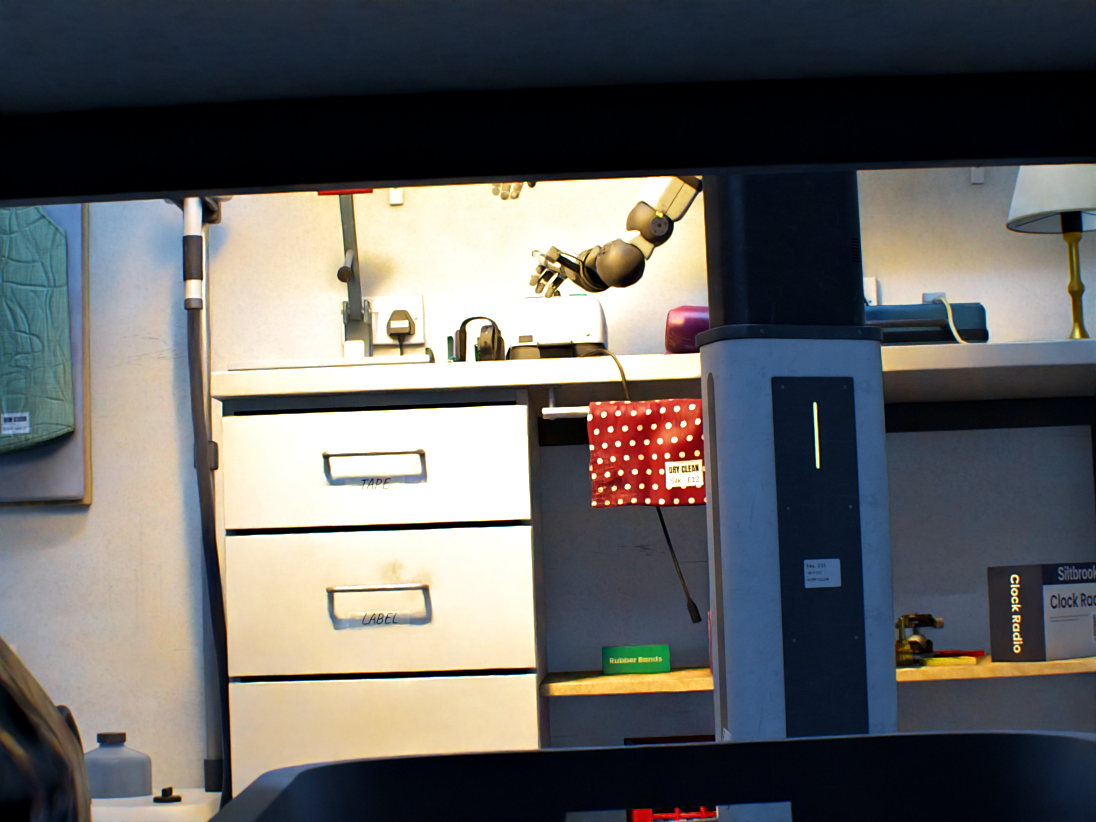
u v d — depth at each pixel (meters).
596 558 3.597
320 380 3.031
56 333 3.565
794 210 2.386
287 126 1.150
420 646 3.014
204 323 3.499
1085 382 3.281
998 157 1.138
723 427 2.339
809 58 1.102
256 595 3.028
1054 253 3.626
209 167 1.149
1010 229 3.376
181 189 1.149
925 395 3.408
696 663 3.575
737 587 2.314
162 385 3.647
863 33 1.054
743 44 1.070
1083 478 3.586
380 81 1.121
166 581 3.614
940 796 0.985
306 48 1.047
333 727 3.007
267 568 3.032
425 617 3.018
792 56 1.097
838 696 2.323
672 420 2.950
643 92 1.146
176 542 3.620
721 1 0.990
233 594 3.029
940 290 3.625
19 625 3.613
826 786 0.993
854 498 2.355
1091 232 3.628
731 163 1.141
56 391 3.551
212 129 1.151
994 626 3.144
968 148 1.138
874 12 1.015
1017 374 3.116
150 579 3.615
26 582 3.620
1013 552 3.577
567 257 3.041
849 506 2.351
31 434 3.536
